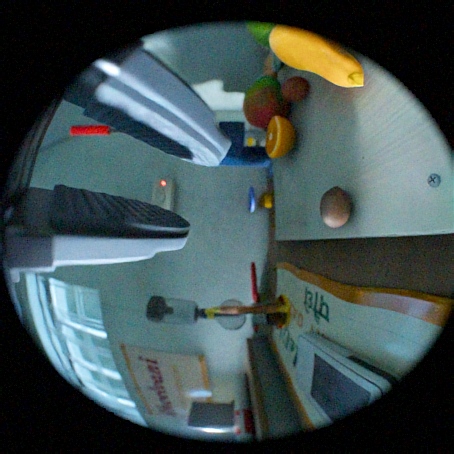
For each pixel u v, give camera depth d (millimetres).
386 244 110
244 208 617
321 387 119
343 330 147
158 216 56
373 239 126
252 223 613
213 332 576
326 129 138
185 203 615
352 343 127
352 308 140
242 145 379
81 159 626
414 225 60
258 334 578
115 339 559
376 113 70
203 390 530
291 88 148
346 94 92
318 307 216
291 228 265
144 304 579
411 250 83
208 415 320
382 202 84
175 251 599
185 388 528
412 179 58
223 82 481
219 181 624
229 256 602
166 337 569
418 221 57
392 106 55
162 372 540
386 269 107
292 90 149
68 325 708
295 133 213
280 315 395
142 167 624
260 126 253
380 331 96
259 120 235
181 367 546
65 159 625
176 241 53
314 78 130
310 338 181
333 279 189
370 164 90
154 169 624
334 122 122
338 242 185
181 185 620
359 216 108
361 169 101
